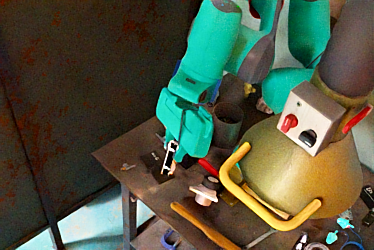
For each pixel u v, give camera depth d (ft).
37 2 3.855
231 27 2.665
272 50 2.981
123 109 5.728
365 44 2.048
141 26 4.978
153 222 6.297
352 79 2.214
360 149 5.101
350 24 2.040
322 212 2.776
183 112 2.915
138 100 5.843
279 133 2.679
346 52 2.114
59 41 4.281
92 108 5.263
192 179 4.536
